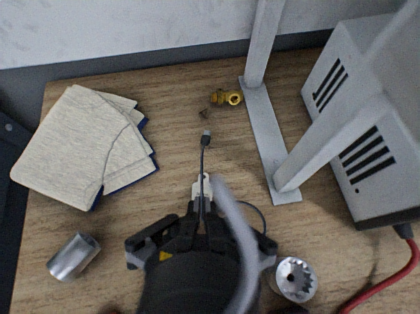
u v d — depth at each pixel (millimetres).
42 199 323
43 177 298
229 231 227
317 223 306
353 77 144
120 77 409
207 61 422
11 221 515
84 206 289
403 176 216
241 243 88
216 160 343
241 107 380
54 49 311
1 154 426
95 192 296
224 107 381
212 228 204
